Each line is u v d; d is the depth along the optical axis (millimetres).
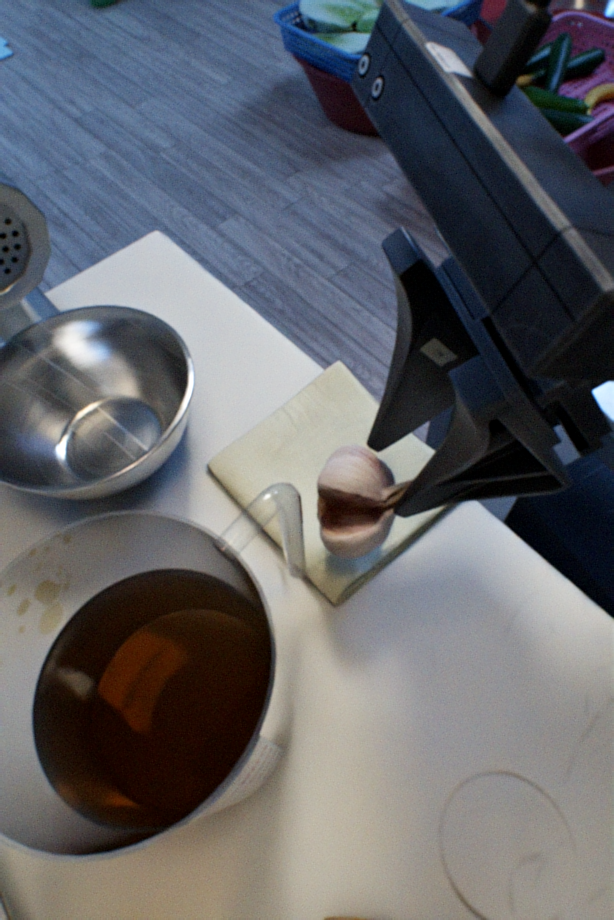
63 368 401
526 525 825
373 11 1571
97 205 1703
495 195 129
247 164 1756
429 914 259
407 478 364
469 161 136
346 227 1580
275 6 2270
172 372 391
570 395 190
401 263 206
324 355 1356
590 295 108
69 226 1662
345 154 1750
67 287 482
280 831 279
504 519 882
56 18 2332
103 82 2060
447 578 337
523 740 291
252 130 1848
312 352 1363
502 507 897
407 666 313
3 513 378
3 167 1833
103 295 475
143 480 352
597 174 1317
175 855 277
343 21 1565
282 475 370
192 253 1567
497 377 173
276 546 354
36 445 386
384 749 294
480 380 177
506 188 126
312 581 333
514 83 145
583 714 296
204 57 2105
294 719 304
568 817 274
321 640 324
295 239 1568
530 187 121
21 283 333
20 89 2071
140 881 272
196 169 1760
